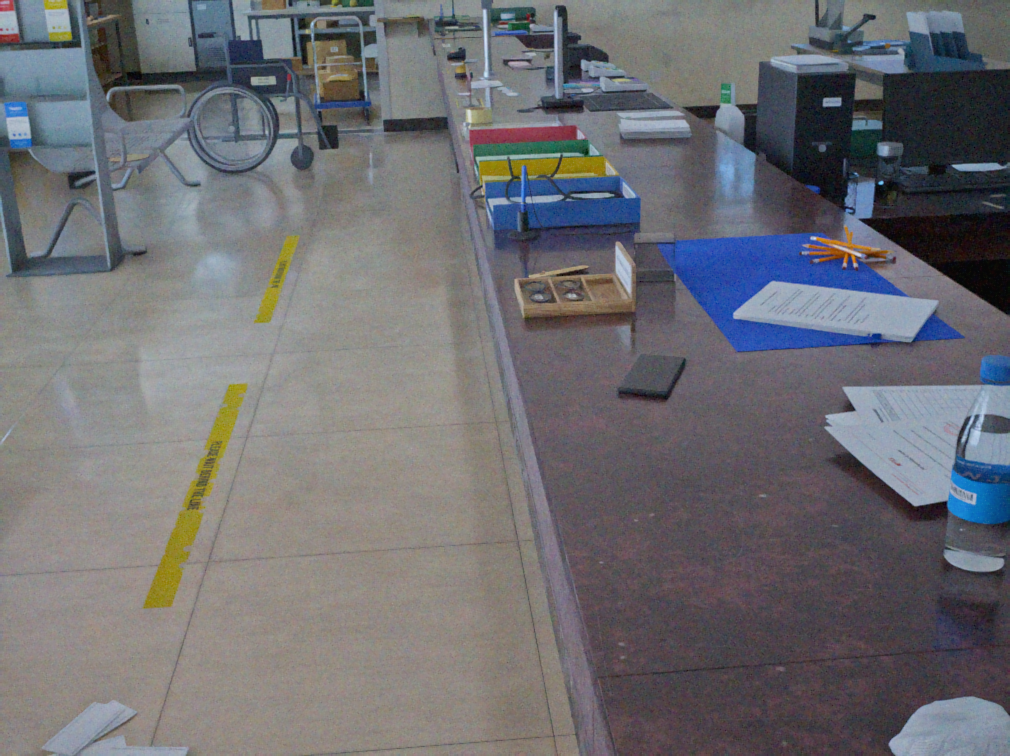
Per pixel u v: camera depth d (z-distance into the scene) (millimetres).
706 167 3236
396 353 4449
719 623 1133
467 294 5139
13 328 4884
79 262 5803
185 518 3234
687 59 9374
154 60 12950
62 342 4692
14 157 8823
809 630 1117
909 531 1290
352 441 3692
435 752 2282
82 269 5677
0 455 3671
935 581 1191
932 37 5789
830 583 1194
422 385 4128
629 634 1120
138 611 2793
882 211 3162
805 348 1850
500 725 2354
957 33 5773
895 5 9357
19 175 8125
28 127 5504
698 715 1002
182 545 3090
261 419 3882
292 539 3105
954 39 5833
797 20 9335
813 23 9355
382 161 8180
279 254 5882
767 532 1298
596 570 1233
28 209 7070
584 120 4081
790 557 1246
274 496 3346
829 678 1045
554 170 3122
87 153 6326
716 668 1066
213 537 3128
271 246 6038
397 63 9196
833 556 1245
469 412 3884
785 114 3282
